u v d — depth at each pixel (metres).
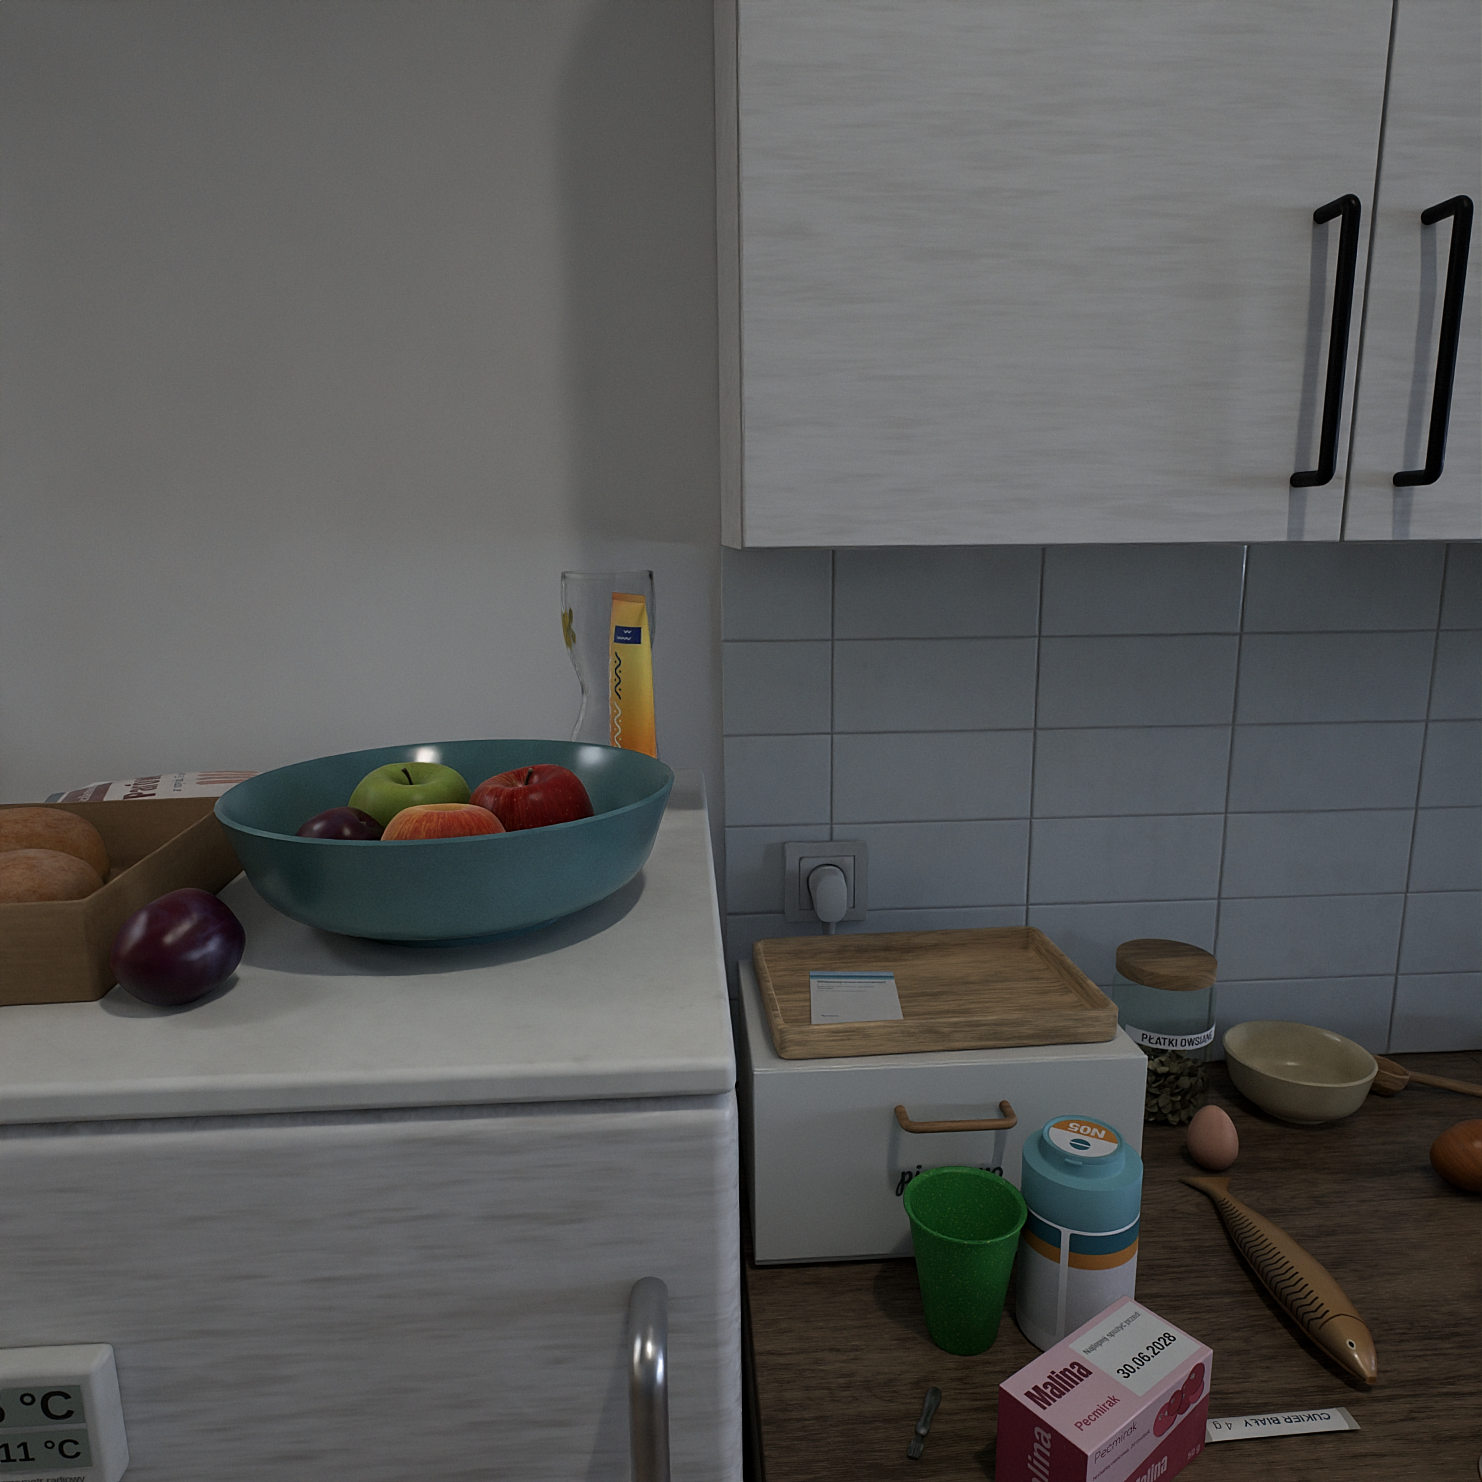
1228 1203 0.886
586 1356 0.470
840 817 1.065
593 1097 0.446
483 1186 0.450
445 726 1.028
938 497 0.690
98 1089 0.431
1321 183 0.667
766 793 1.055
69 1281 0.446
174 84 0.904
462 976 0.532
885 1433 0.683
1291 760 1.084
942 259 0.661
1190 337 0.680
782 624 1.023
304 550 0.987
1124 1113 0.822
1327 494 0.706
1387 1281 0.816
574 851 0.532
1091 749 1.068
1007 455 0.687
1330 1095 0.990
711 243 0.957
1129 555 1.032
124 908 0.534
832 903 1.035
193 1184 0.441
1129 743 1.070
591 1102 0.454
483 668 1.019
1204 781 1.083
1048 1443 0.603
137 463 0.962
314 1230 0.449
